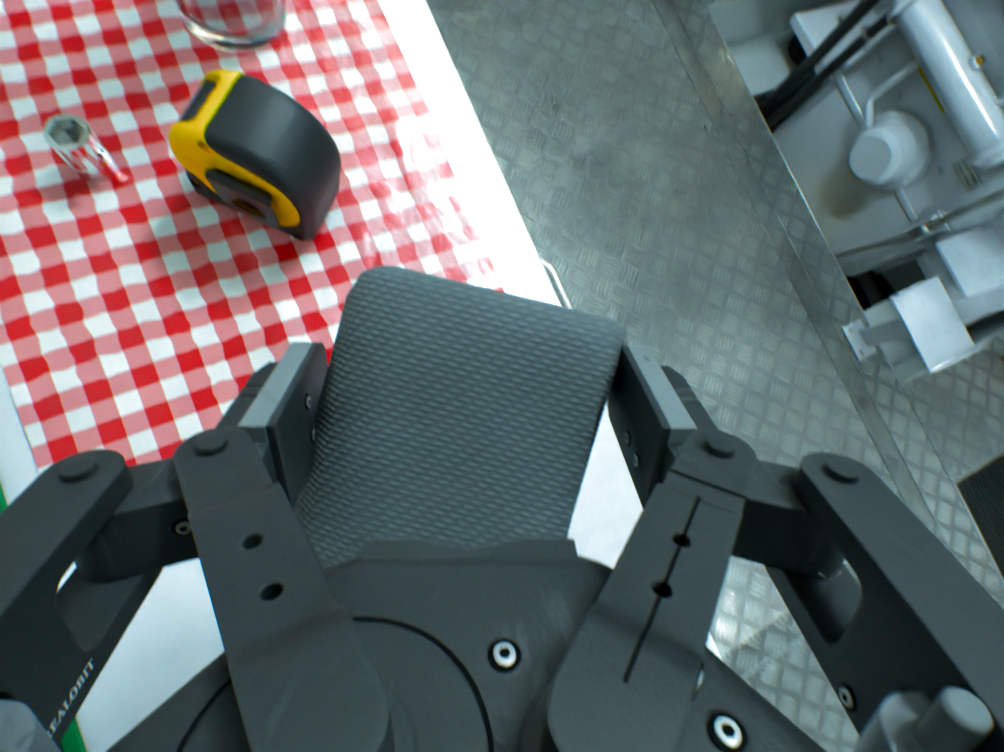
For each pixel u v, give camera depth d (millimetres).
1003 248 1719
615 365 132
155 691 257
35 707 71
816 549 93
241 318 298
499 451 117
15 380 270
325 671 53
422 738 56
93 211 293
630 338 1389
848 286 1575
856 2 1929
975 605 70
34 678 71
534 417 116
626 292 1415
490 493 118
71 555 77
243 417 103
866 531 81
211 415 285
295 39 340
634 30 1599
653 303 1425
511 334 115
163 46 320
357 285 123
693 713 59
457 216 340
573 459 117
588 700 51
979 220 1532
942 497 1493
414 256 328
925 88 1520
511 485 118
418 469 117
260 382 121
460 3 1486
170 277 295
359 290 120
